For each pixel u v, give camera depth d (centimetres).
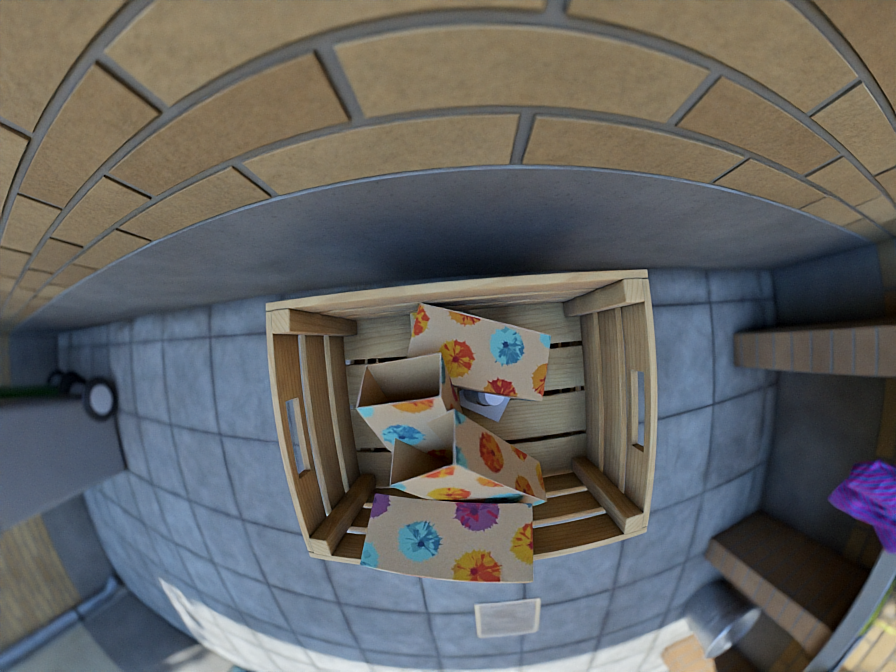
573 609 63.0
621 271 26.8
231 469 66.3
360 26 9.1
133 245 22.4
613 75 12.5
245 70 9.4
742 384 66.9
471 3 8.4
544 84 14.0
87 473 40.4
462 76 13.4
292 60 9.8
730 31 6.2
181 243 27.1
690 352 67.7
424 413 25.5
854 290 33.6
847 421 33.6
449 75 13.2
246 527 65.0
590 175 25.1
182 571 62.4
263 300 69.2
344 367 44.9
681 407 66.8
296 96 12.5
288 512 65.6
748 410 66.3
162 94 7.5
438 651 61.9
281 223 29.6
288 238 34.4
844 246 31.9
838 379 39.7
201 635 58.5
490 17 9.5
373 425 26.5
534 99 15.5
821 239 31.9
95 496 63.3
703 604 54.1
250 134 14.4
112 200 12.9
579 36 10.0
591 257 57.2
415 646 62.1
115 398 65.9
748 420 66.1
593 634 61.7
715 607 48.6
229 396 67.7
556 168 24.2
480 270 64.7
